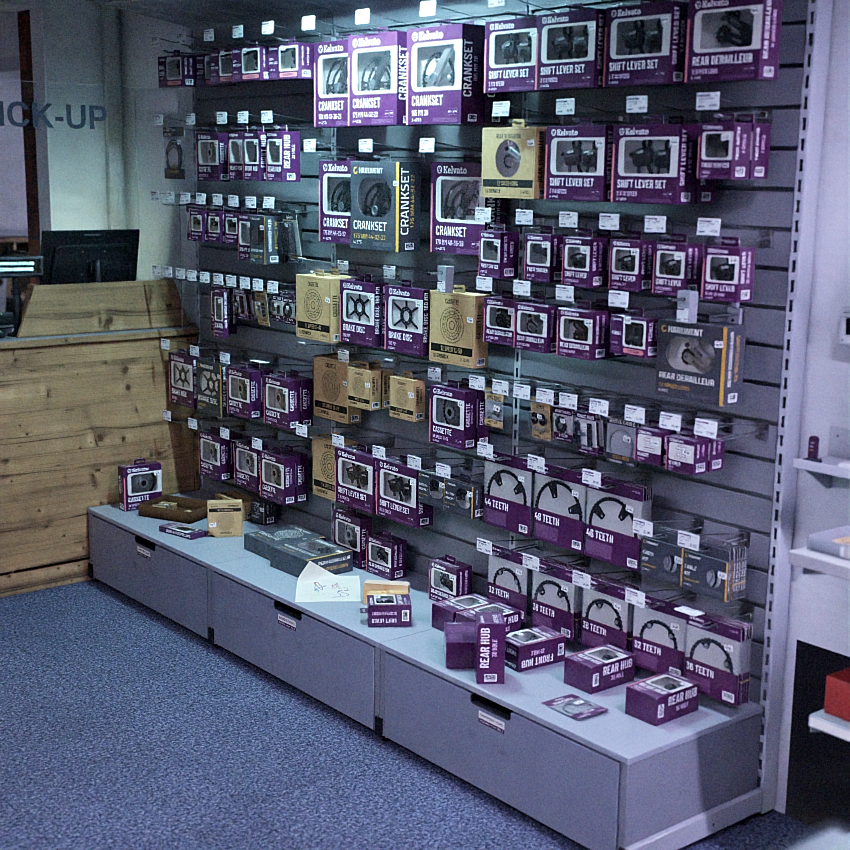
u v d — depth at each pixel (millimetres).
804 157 3308
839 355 3373
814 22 3246
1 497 5294
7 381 5233
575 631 3945
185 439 5782
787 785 3651
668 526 3784
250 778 3828
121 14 6087
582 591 3937
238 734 4120
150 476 5562
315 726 4185
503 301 3959
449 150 4352
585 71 3568
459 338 4131
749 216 3453
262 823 3570
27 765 3896
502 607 4115
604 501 3771
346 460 4686
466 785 3803
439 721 3828
